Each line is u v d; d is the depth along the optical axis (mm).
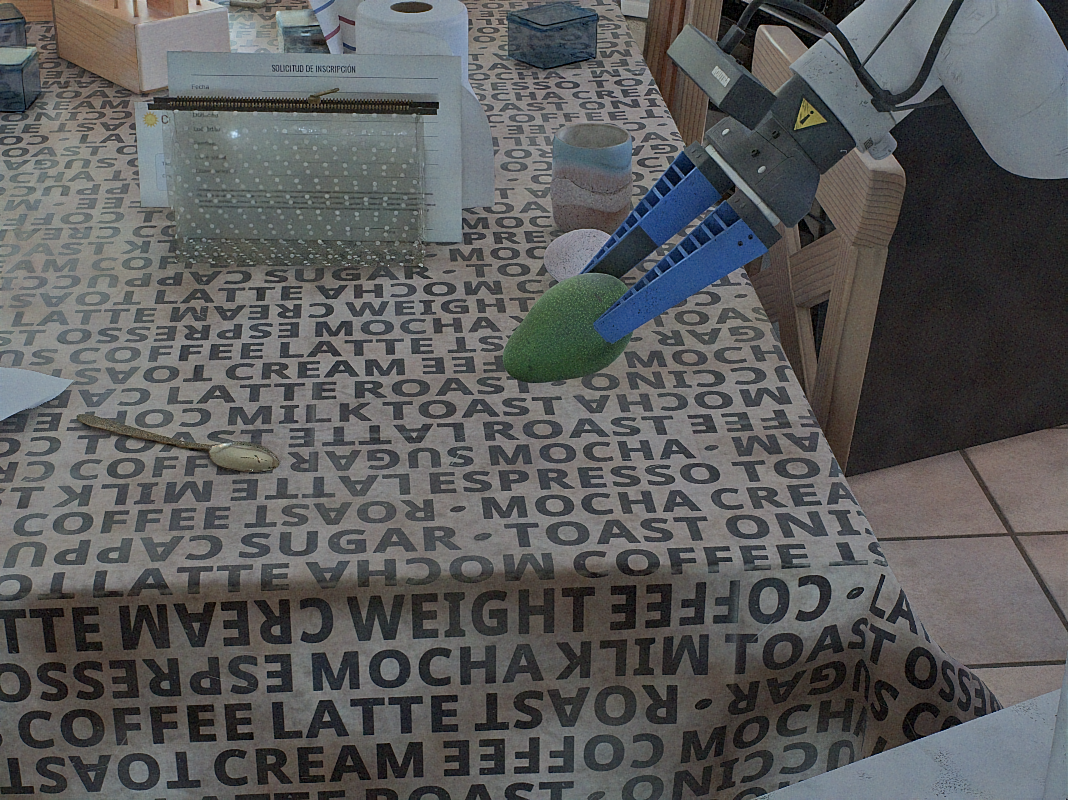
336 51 2158
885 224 1683
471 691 1375
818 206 2823
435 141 1852
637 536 1386
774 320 2023
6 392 1559
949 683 1385
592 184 1845
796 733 1447
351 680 1363
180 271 1817
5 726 1357
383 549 1366
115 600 1319
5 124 2195
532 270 1827
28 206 1965
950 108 2827
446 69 1827
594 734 1400
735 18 2936
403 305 1751
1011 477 3061
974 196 2920
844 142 1236
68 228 1912
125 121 2208
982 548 2865
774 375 1623
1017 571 2808
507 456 1496
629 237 1299
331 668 1357
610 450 1506
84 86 2324
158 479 1457
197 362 1640
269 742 1381
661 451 1505
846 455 1802
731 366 1641
